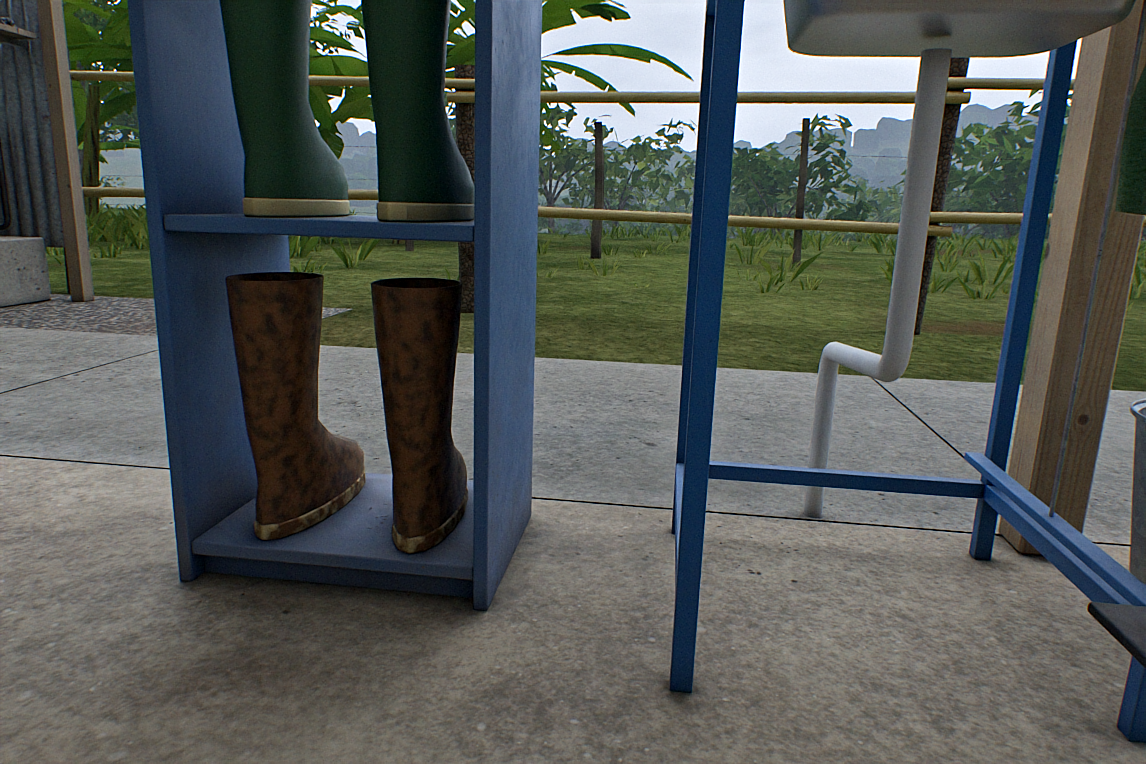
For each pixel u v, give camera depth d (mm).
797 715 834
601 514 1359
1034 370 1233
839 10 766
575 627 994
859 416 2067
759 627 1007
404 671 890
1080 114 1139
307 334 1049
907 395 2323
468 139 3551
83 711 805
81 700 822
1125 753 790
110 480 1448
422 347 986
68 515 1287
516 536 1207
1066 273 1151
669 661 926
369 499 1236
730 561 1193
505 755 760
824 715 835
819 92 3260
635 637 975
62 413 1870
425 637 961
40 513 1292
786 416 2044
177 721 794
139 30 917
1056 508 1222
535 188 1189
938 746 792
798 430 1917
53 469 1496
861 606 1069
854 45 905
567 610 1035
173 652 913
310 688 854
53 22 3451
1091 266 1138
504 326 1024
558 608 1039
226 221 959
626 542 1249
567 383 2344
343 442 1214
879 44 896
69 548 1169
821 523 1349
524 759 755
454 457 1118
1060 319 1163
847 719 830
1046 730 822
